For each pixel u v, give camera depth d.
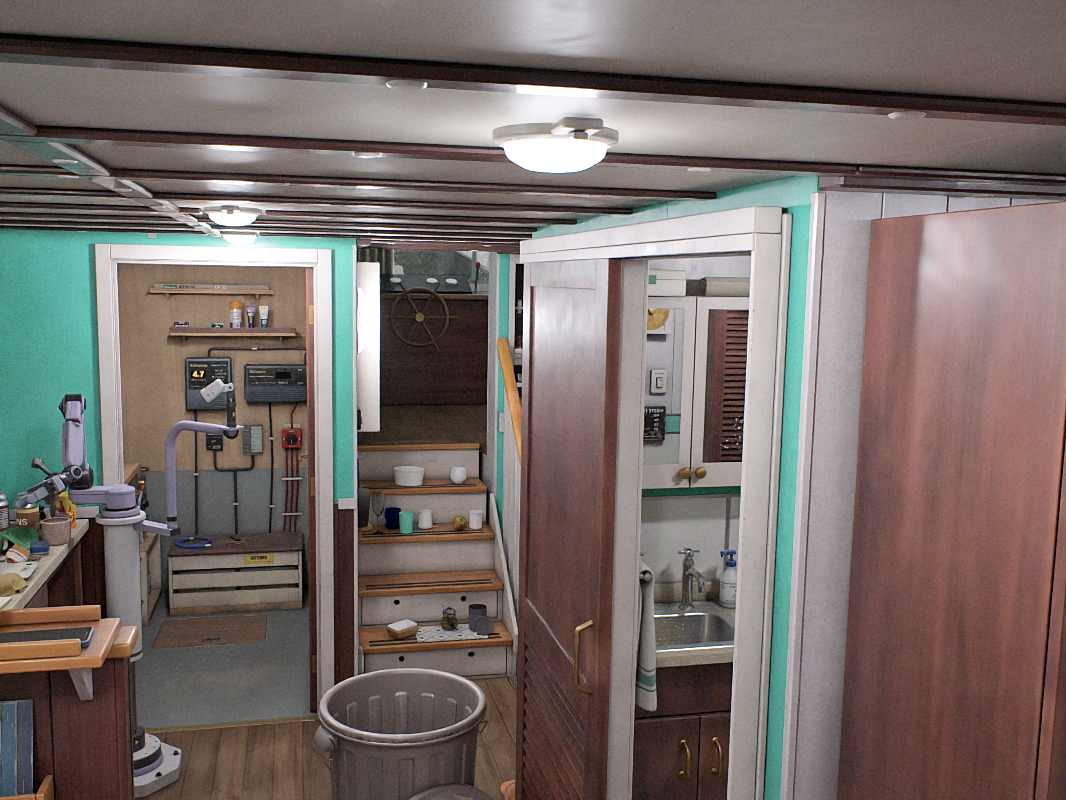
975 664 1.150
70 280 3.734
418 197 1.873
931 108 0.778
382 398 6.939
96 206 2.226
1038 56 0.643
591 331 2.223
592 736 2.220
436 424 6.096
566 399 2.437
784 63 0.677
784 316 1.410
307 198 1.915
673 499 3.087
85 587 3.883
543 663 2.692
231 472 5.768
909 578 1.273
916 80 0.725
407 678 3.089
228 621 5.323
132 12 0.574
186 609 5.415
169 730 4.041
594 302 2.198
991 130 0.951
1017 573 1.081
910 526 1.270
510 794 3.564
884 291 1.321
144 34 0.627
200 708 4.255
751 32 0.595
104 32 0.623
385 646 4.490
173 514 3.453
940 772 1.215
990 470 1.122
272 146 1.079
